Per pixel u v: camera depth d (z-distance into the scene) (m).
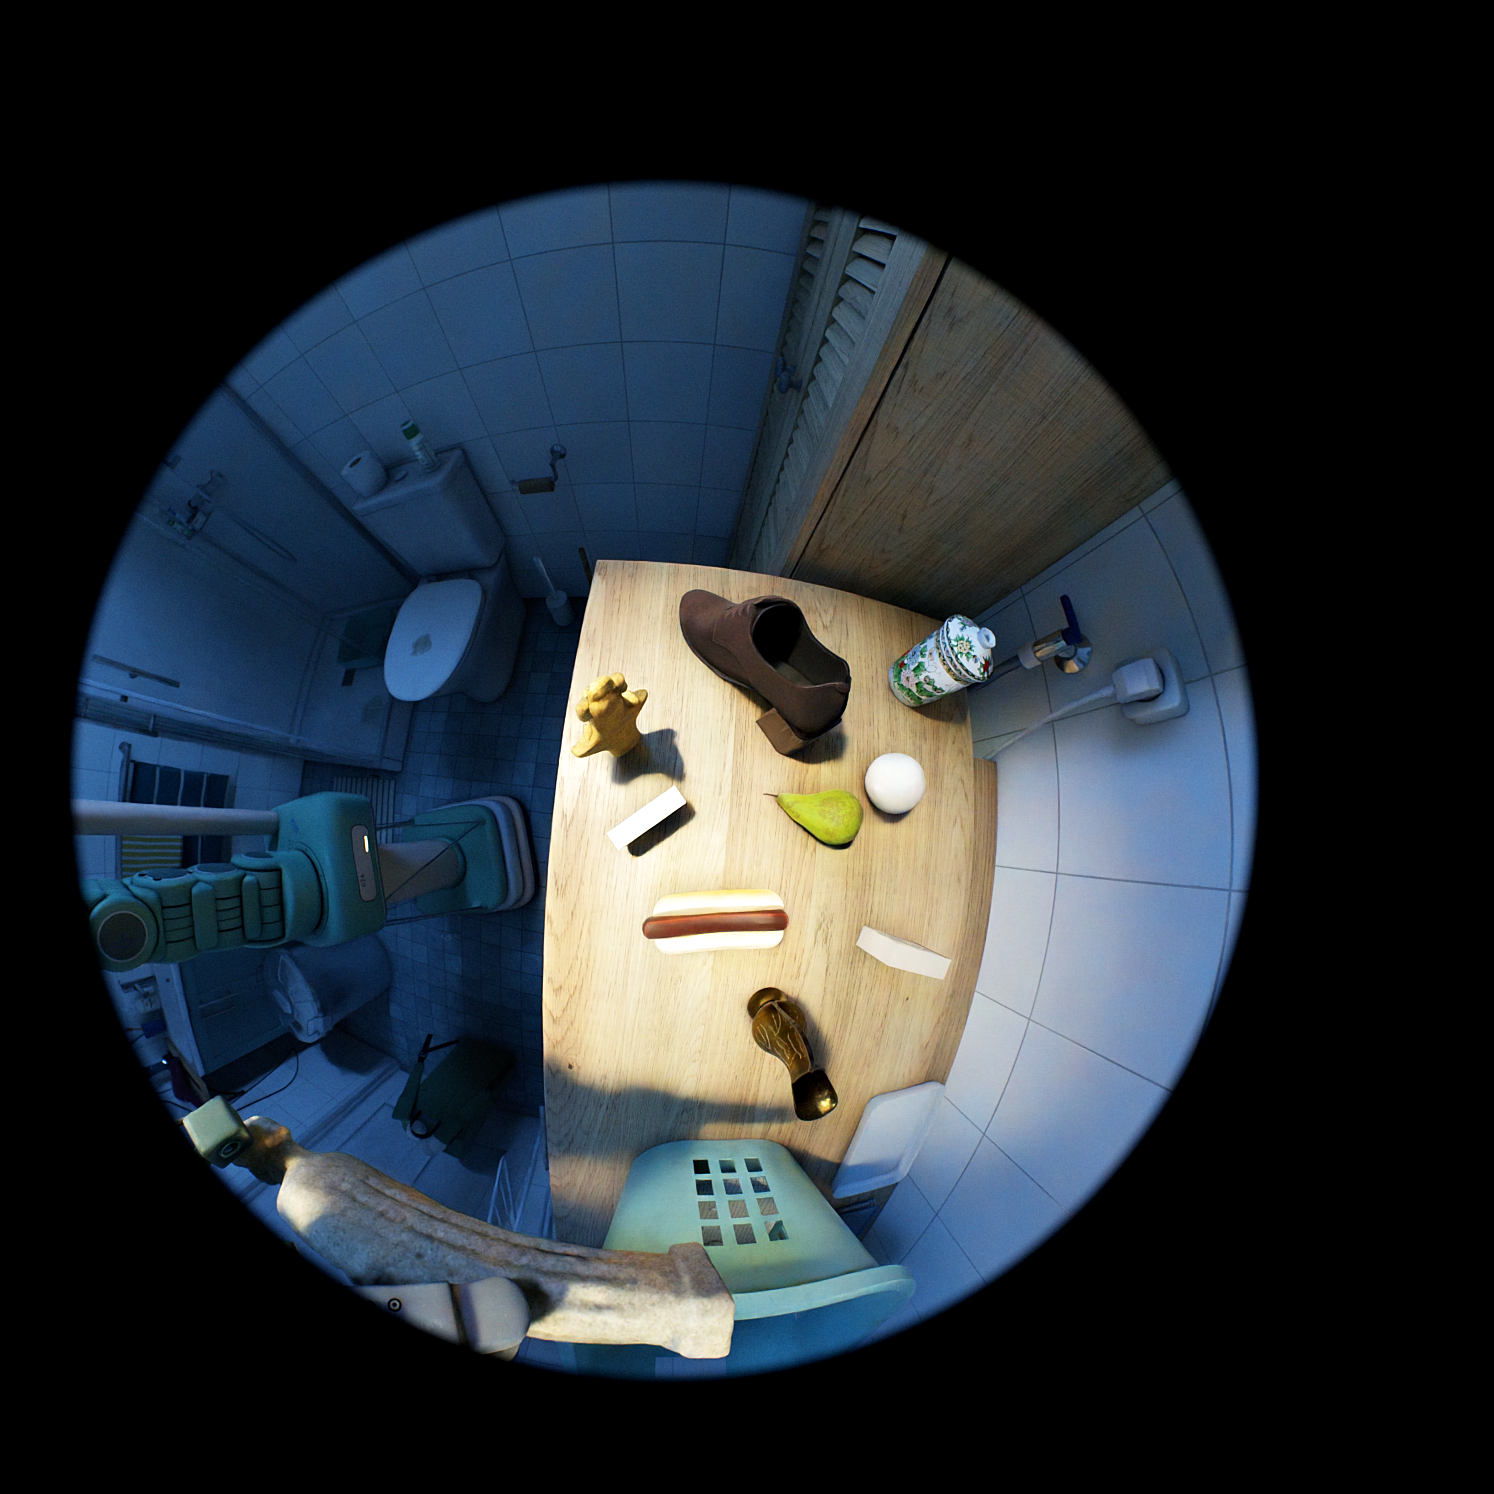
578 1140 0.299
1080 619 0.201
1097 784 0.196
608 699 0.210
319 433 0.369
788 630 0.299
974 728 0.404
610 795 0.351
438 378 0.361
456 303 0.209
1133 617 0.132
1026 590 0.274
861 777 0.353
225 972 0.542
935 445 0.167
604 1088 0.311
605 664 0.367
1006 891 0.313
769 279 0.201
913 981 0.324
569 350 0.362
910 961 0.265
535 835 1.234
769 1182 0.218
